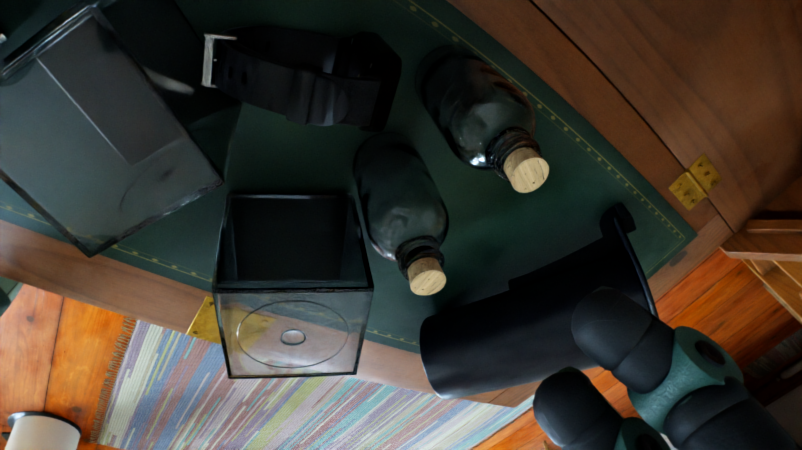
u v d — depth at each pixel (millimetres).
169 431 1899
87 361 1484
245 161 240
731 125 277
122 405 1702
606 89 244
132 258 271
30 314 1282
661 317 1974
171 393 1685
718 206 335
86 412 1716
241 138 231
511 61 224
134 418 1785
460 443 2508
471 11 204
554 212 305
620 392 2516
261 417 1909
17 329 1317
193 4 180
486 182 277
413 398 1999
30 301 1245
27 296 1229
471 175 272
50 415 1683
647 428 62
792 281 922
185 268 284
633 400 59
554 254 336
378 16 199
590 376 2244
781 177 325
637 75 240
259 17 190
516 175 150
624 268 257
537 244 324
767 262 946
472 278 337
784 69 250
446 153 258
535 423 2544
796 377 3085
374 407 1997
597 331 60
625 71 237
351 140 243
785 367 3114
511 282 326
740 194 330
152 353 1497
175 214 255
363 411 2007
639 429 61
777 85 259
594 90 244
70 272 270
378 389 1886
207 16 185
